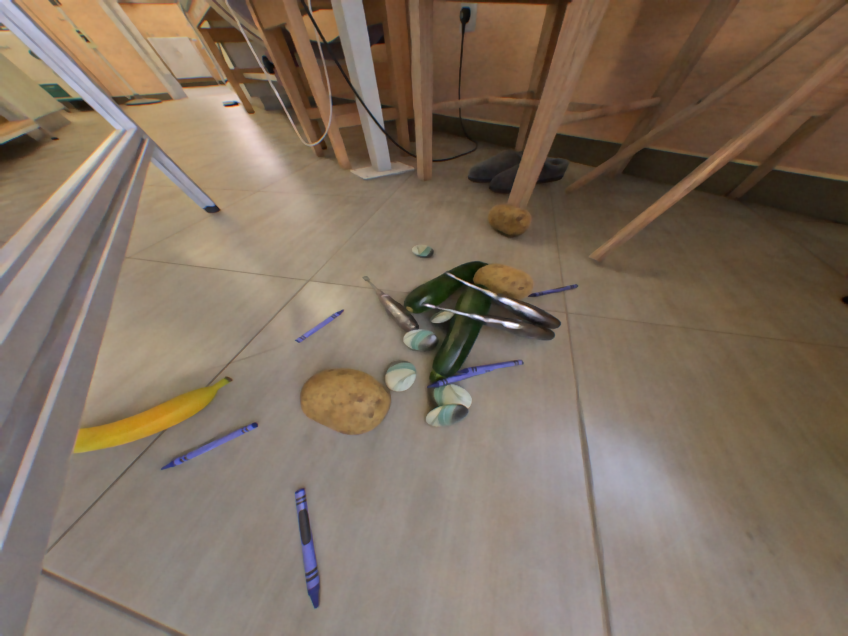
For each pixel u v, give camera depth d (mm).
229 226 585
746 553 182
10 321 107
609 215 552
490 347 317
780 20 425
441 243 496
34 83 1750
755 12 438
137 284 439
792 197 517
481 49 840
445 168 823
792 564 177
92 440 229
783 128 483
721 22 430
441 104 598
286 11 527
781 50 307
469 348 283
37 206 722
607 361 296
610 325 334
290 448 243
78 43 2481
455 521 200
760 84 475
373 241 512
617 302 364
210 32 1553
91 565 190
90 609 175
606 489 211
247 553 192
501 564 182
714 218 525
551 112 384
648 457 226
